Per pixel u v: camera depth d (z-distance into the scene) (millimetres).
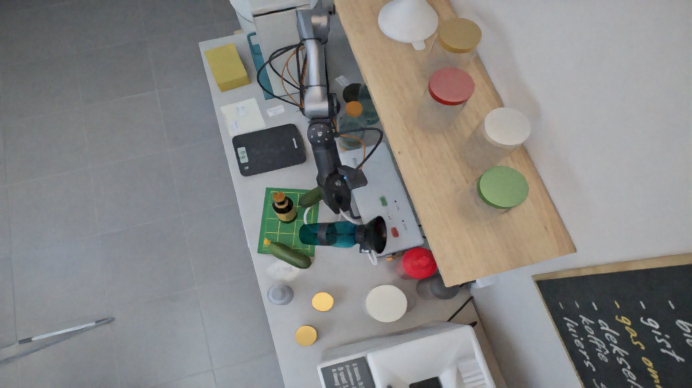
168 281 2104
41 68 2519
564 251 639
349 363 893
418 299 1202
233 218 2213
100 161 2319
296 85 1357
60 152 2337
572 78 543
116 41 2585
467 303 1198
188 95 2458
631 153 485
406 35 753
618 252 556
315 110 973
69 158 2325
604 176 539
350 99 1370
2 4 2675
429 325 1078
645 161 470
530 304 855
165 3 2682
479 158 690
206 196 2253
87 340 2011
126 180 2283
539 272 779
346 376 885
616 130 497
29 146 2349
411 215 1201
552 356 827
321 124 985
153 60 2539
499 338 1087
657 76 424
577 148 574
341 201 1078
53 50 2562
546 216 657
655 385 546
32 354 1990
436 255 637
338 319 1183
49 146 2349
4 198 2248
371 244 1084
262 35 1076
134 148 2346
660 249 486
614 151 510
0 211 2224
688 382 491
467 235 647
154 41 2585
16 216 2215
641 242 511
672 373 511
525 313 890
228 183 2277
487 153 693
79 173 2296
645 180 477
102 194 2256
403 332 1074
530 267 808
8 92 2464
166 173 2296
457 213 659
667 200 457
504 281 949
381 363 863
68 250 2155
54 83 2485
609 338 611
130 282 2102
